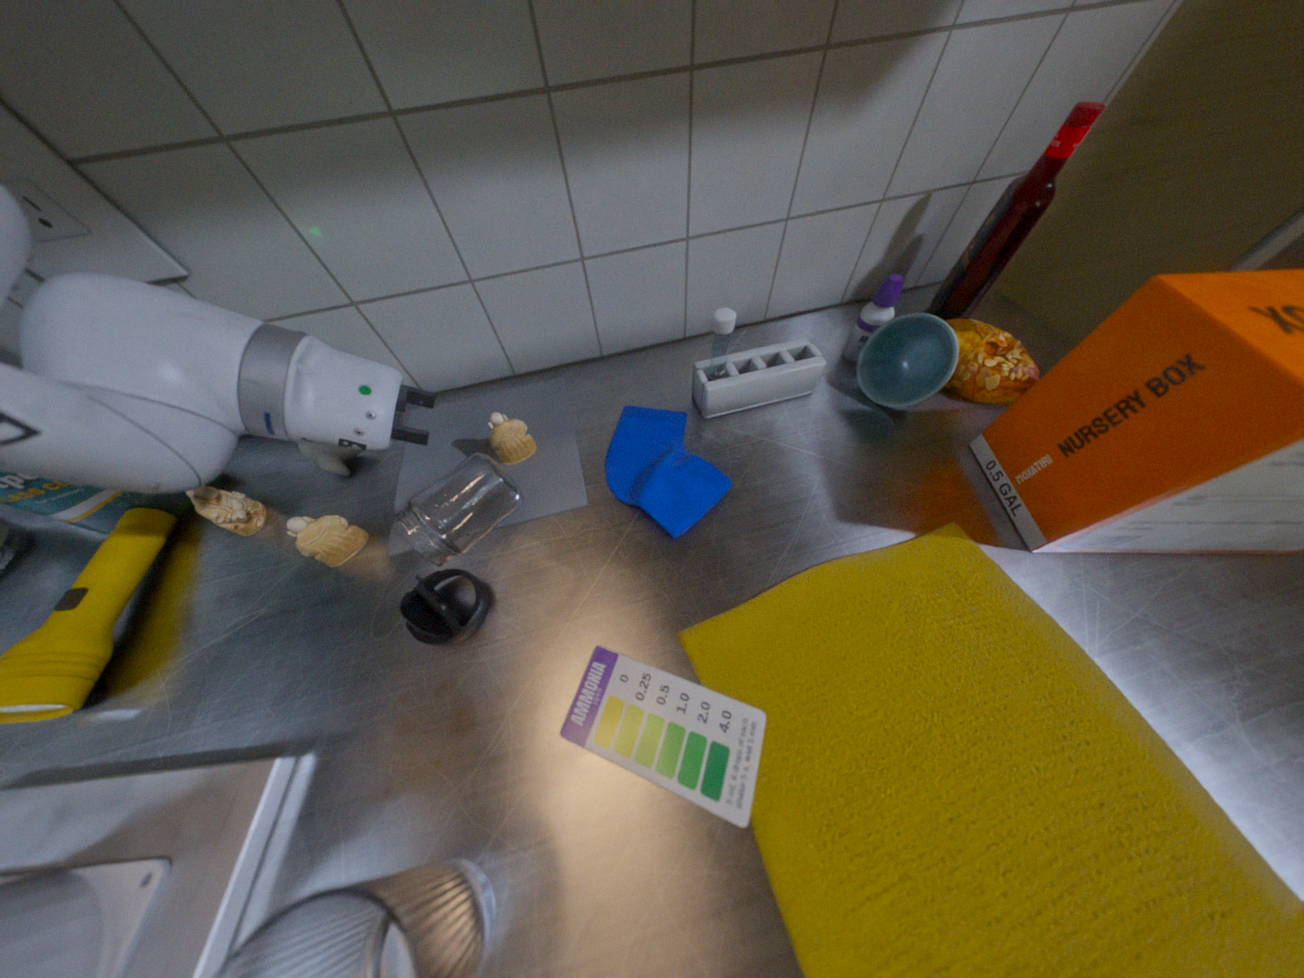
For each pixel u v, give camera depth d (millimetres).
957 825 194
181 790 214
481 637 264
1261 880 176
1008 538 280
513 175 277
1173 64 335
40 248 241
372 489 345
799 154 314
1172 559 264
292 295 302
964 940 172
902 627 248
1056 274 517
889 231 393
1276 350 165
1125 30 301
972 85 305
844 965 170
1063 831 190
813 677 235
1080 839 188
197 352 202
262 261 280
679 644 253
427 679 251
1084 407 236
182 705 252
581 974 175
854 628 250
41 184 220
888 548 278
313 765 228
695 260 365
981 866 185
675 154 292
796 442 344
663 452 339
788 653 244
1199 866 180
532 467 342
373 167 254
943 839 191
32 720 244
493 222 297
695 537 297
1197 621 241
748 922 181
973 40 281
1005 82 309
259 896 197
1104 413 225
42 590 308
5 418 147
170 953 178
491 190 280
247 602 291
